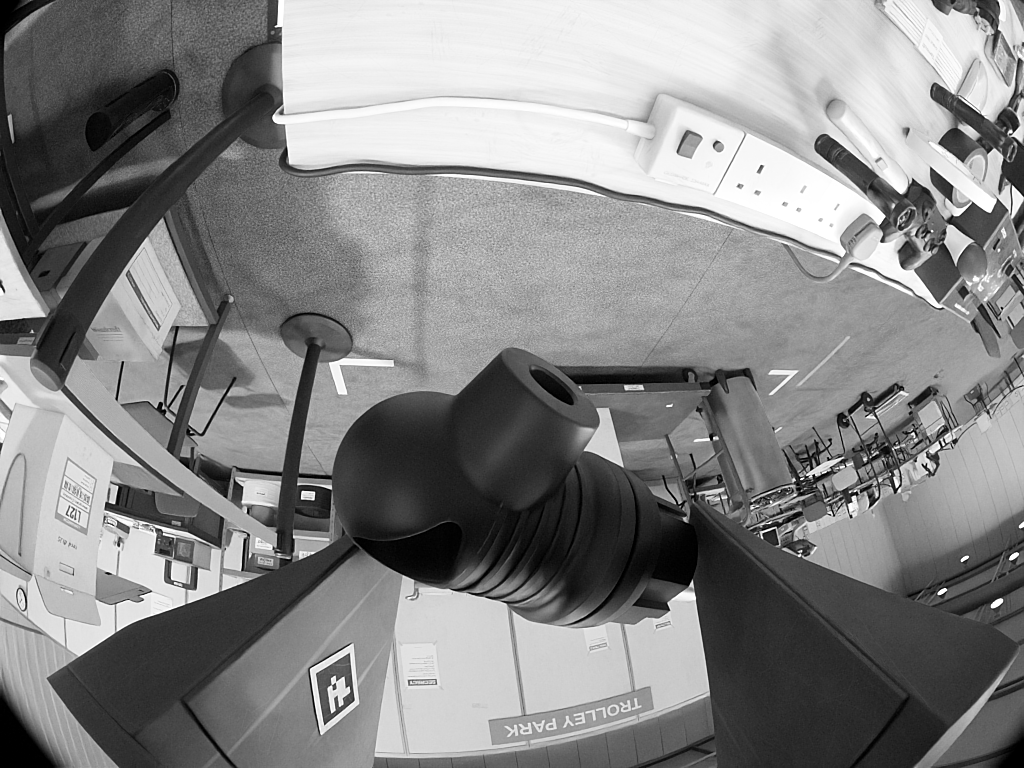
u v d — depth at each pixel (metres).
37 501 0.303
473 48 0.206
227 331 1.462
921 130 0.229
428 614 2.782
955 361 3.250
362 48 0.191
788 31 0.184
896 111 0.220
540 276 1.503
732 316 1.848
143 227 0.381
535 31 0.200
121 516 1.829
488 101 0.234
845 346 2.293
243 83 0.681
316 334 1.539
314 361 1.507
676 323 1.843
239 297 1.327
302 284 1.348
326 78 0.202
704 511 0.077
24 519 0.254
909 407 4.070
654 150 0.255
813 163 0.282
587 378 2.146
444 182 1.123
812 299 1.802
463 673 2.519
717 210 0.340
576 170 0.298
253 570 2.561
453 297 1.534
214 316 1.182
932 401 3.766
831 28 0.170
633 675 2.709
